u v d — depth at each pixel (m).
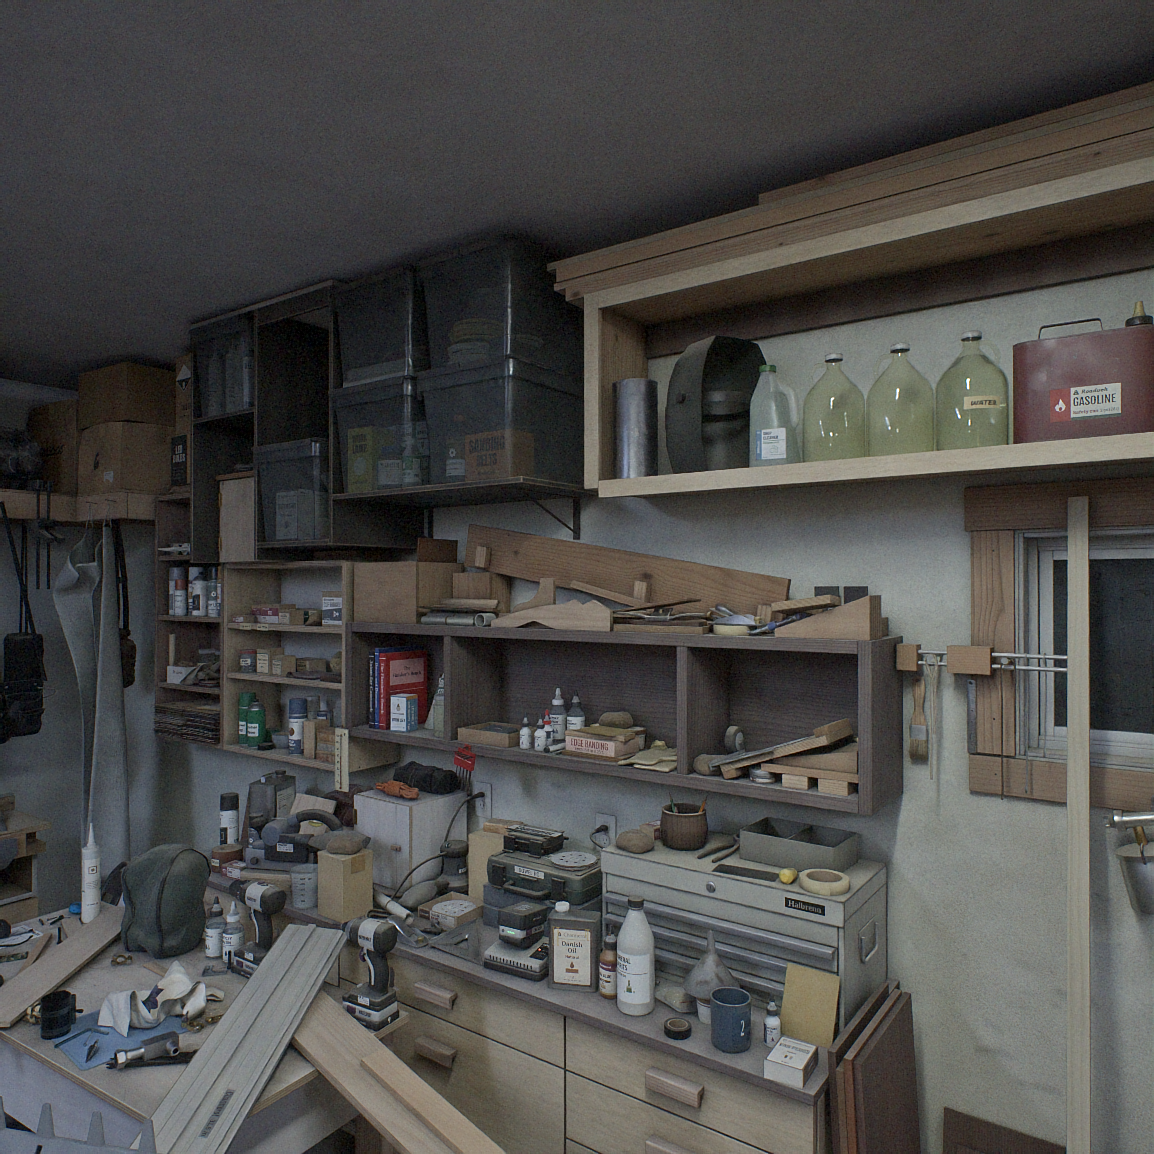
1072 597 1.790
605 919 2.151
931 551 2.038
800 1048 1.701
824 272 2.057
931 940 2.032
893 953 2.083
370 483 2.641
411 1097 1.691
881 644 1.932
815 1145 1.644
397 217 2.281
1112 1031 1.819
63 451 3.839
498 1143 2.094
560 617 2.380
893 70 1.633
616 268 2.229
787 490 2.248
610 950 1.987
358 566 2.893
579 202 2.193
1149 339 1.576
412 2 1.442
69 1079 1.772
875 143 1.902
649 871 2.098
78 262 2.596
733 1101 1.731
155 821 4.076
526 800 2.755
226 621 3.309
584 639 2.320
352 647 2.883
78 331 3.297
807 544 2.216
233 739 3.330
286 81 1.667
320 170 2.023
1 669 4.026
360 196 2.158
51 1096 1.865
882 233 1.815
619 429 2.230
